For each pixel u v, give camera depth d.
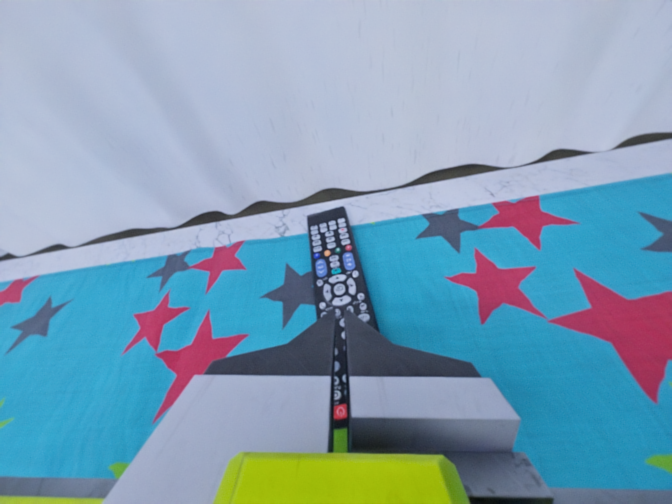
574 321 0.170
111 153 0.271
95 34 0.193
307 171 0.308
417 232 0.251
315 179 0.322
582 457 0.129
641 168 0.243
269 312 0.228
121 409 0.193
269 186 0.320
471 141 0.282
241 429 0.050
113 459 0.173
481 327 0.180
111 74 0.222
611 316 0.167
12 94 0.225
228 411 0.054
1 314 0.312
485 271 0.208
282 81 0.232
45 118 0.240
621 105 0.235
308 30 0.199
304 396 0.057
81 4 0.179
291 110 0.253
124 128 0.264
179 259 0.302
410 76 0.218
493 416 0.052
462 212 0.255
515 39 0.206
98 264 0.338
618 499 0.050
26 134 0.259
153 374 0.209
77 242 0.379
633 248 0.193
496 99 0.243
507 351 0.167
